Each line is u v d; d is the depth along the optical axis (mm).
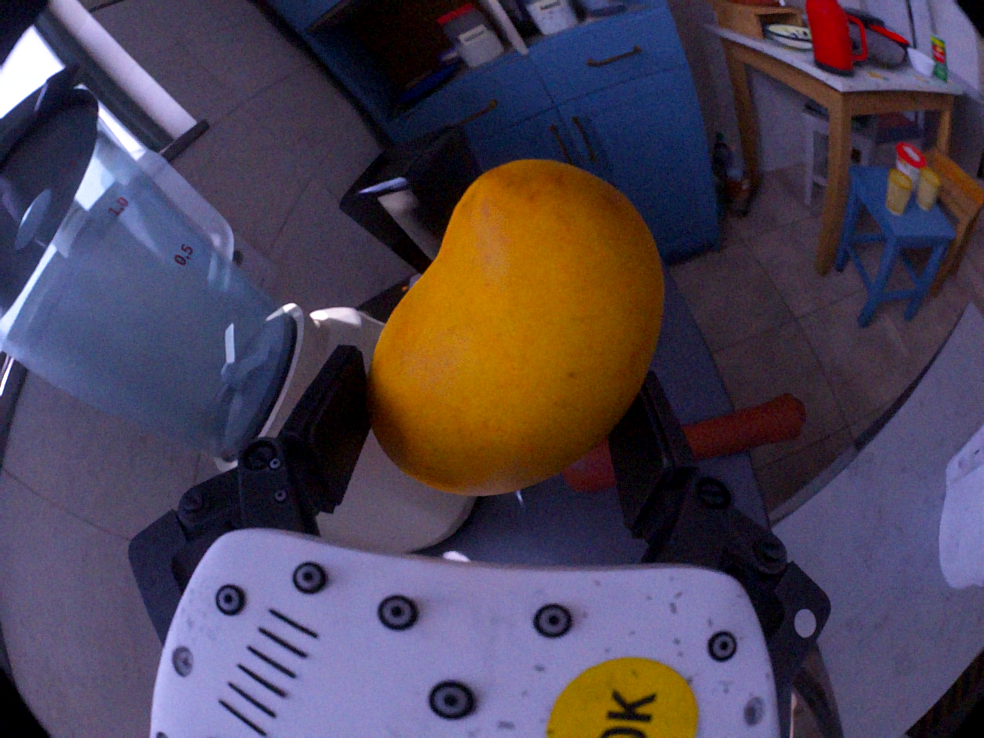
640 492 88
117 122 198
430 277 77
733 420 187
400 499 217
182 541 54
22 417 82
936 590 103
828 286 923
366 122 772
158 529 53
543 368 68
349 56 665
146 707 75
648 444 88
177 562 51
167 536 53
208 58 297
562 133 815
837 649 157
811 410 822
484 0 566
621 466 106
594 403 78
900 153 407
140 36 145
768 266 1081
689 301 1189
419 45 822
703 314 1141
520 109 753
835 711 114
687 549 60
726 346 1053
